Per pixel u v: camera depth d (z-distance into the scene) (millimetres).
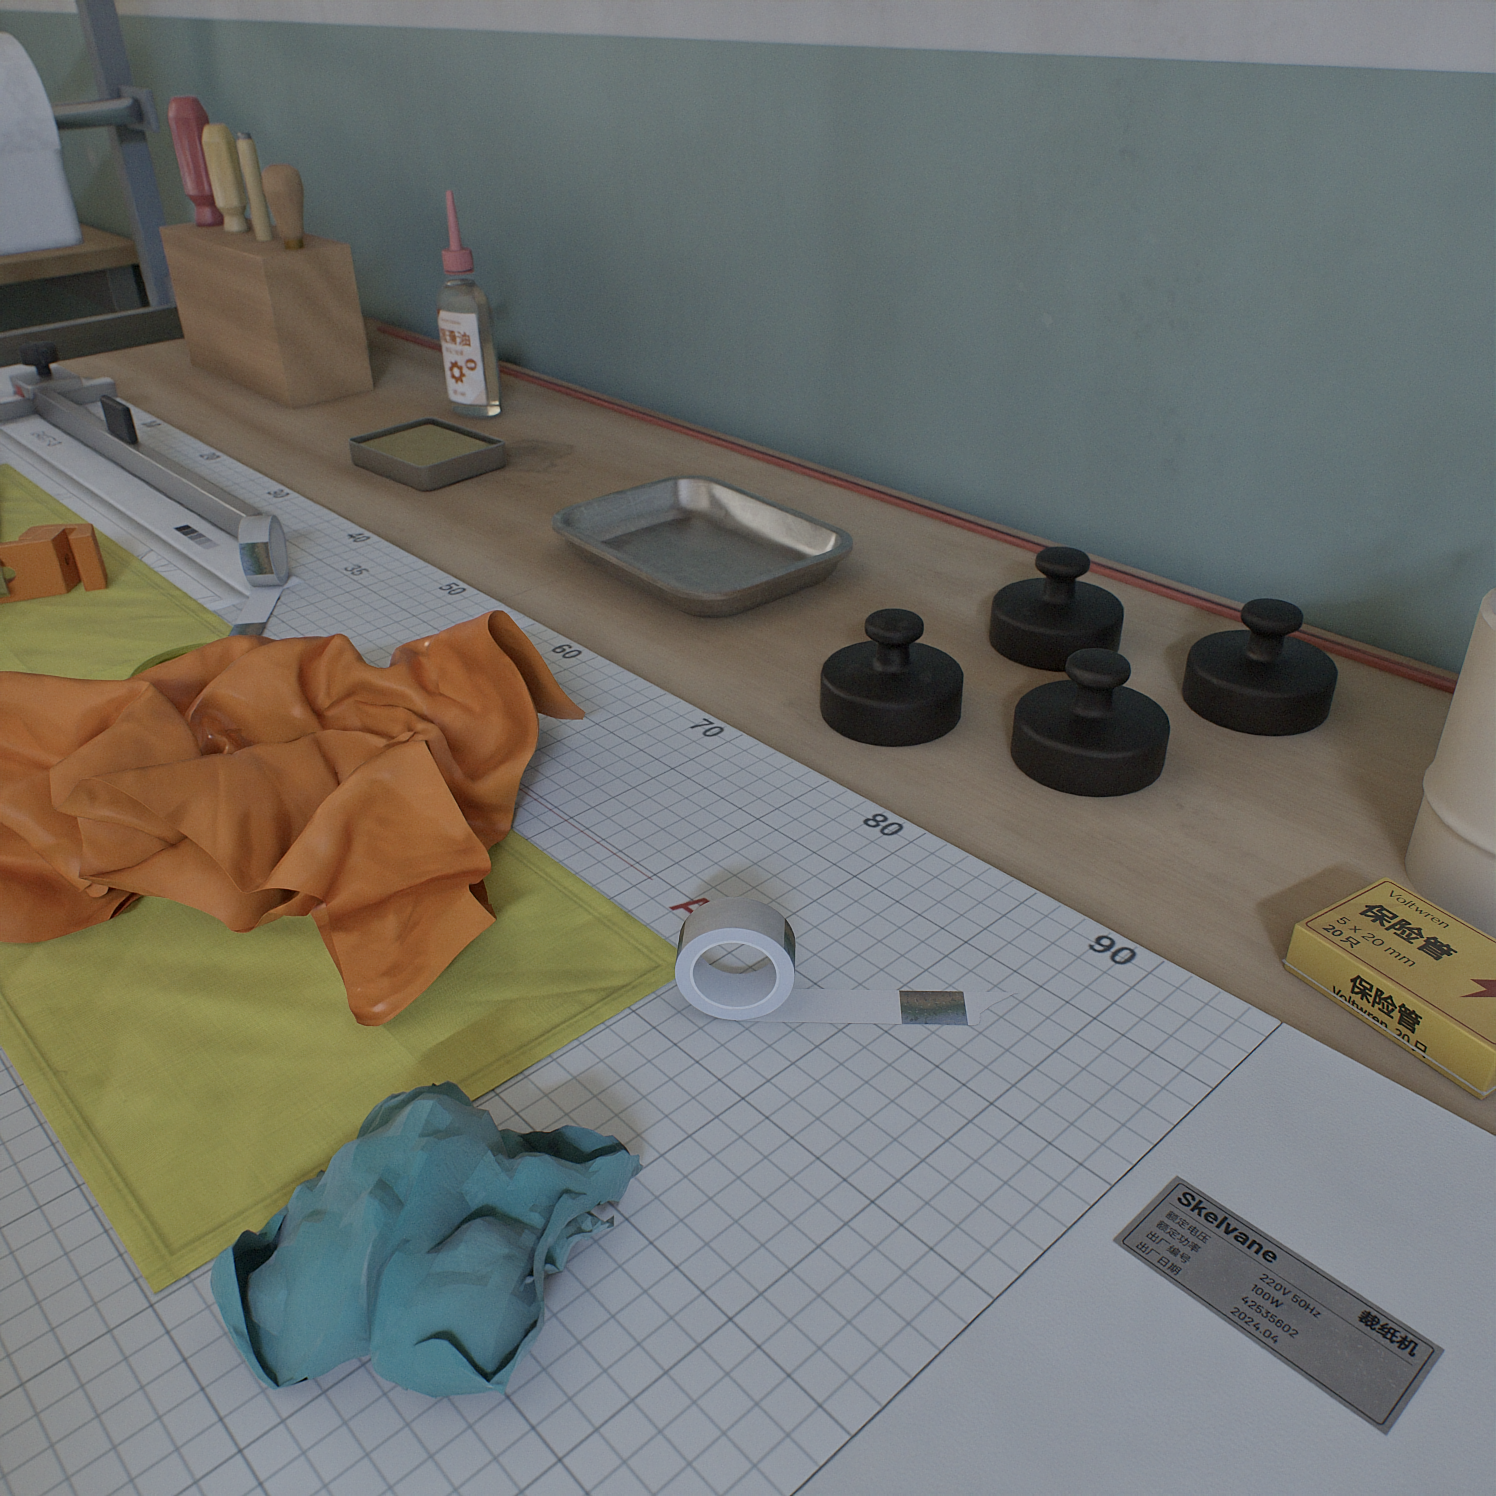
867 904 450
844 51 762
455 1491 280
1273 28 588
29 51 1716
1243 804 530
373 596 675
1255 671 576
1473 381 579
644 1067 386
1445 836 460
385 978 411
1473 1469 280
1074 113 671
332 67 1181
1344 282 604
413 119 1116
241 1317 296
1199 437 686
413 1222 294
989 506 807
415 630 640
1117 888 484
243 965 427
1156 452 708
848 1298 318
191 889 419
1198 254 650
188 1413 296
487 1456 287
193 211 1519
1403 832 511
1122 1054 387
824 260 833
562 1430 291
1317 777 546
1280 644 578
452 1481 282
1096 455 736
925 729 570
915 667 583
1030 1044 391
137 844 426
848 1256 329
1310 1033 418
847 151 787
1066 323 720
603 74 921
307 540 742
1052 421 750
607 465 896
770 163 836
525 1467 284
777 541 761
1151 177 653
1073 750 527
